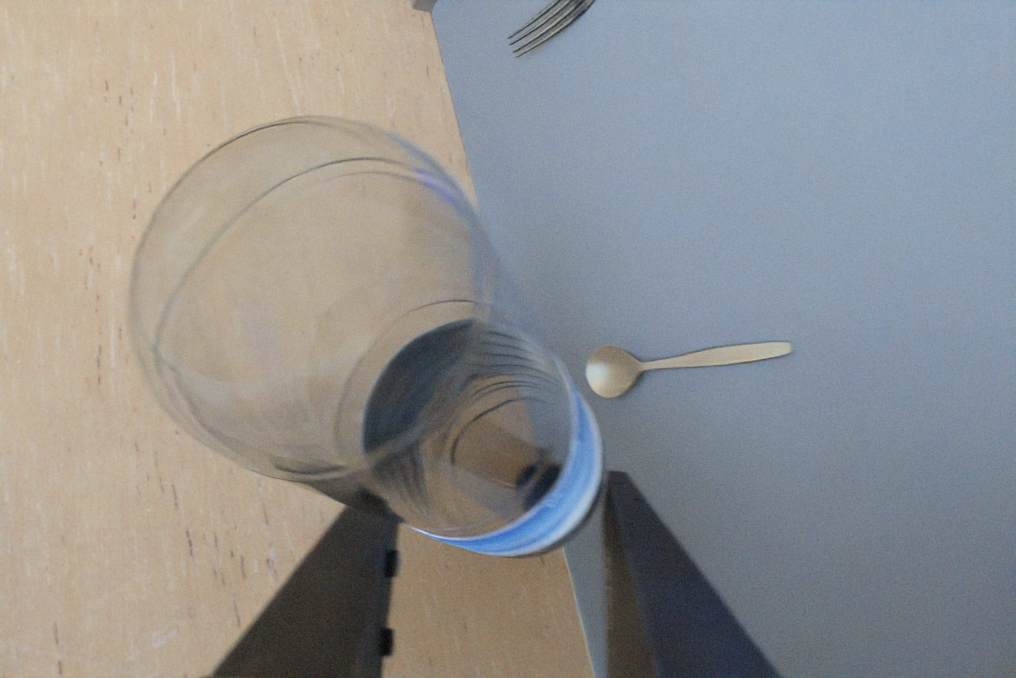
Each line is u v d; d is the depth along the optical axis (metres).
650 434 0.424
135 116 0.462
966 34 0.283
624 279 0.441
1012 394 0.271
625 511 0.181
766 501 0.360
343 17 0.585
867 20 0.315
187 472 0.395
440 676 0.420
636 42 0.430
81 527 0.362
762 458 0.361
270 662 0.133
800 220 0.342
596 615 0.466
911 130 0.300
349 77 0.564
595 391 0.451
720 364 0.375
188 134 0.475
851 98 0.321
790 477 0.349
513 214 0.537
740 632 0.148
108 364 0.397
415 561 0.439
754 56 0.362
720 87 0.380
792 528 0.348
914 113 0.299
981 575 0.281
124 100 0.462
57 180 0.422
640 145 0.428
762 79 0.359
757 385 0.363
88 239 0.418
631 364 0.427
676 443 0.408
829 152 0.330
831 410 0.331
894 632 0.308
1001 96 0.273
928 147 0.294
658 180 0.417
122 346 0.404
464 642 0.435
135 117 0.462
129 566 0.365
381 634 0.167
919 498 0.299
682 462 0.404
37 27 0.453
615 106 0.446
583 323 0.473
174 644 0.362
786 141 0.348
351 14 0.591
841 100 0.325
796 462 0.346
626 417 0.441
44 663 0.335
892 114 0.306
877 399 0.313
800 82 0.342
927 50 0.294
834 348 0.329
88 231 0.419
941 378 0.291
